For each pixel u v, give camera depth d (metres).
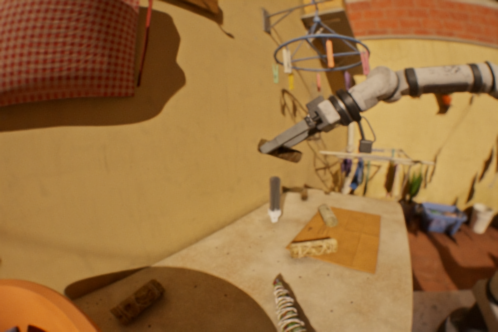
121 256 0.287
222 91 0.455
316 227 0.482
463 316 0.143
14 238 0.122
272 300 0.255
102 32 0.162
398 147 1.816
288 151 0.359
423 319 0.235
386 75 0.217
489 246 0.773
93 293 0.215
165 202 0.368
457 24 0.891
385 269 0.283
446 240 1.151
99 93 0.211
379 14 1.539
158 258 0.357
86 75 0.176
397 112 1.733
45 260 0.162
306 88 0.905
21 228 0.135
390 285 0.238
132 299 0.203
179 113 0.368
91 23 0.140
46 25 0.089
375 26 1.649
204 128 0.429
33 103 0.142
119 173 0.283
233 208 0.552
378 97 0.242
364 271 0.291
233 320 0.215
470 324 0.106
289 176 0.841
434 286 0.729
